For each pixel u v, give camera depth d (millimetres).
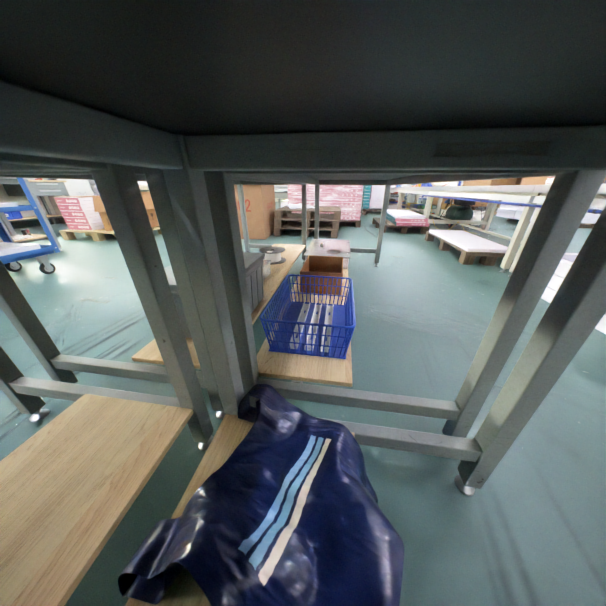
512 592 417
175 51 113
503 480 577
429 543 474
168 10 87
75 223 3084
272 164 291
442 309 1393
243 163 296
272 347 762
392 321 1264
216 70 131
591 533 489
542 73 132
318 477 396
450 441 501
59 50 113
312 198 4168
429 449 502
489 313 1352
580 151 243
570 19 90
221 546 292
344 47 109
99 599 407
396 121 228
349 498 372
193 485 411
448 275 1939
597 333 1171
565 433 690
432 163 266
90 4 84
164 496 543
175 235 460
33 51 114
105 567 441
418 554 460
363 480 451
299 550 322
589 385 859
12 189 3635
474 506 530
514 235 1890
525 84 146
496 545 472
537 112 198
